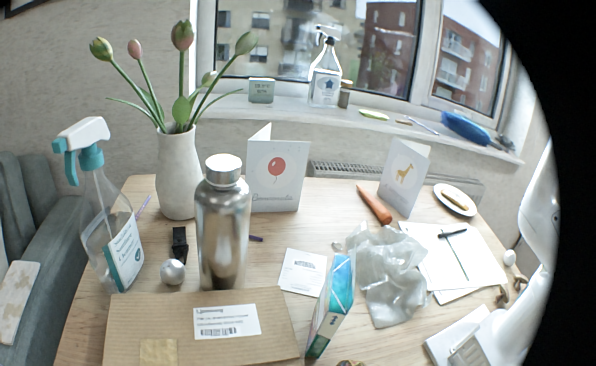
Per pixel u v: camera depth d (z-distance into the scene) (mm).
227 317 369
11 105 687
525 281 400
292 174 572
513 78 771
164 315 363
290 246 543
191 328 351
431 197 723
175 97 758
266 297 399
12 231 664
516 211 1099
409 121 892
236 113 765
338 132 843
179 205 552
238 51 411
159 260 496
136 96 744
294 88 915
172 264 436
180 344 331
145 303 376
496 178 953
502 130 965
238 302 390
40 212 779
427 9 674
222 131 832
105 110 760
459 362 291
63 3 518
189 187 537
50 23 548
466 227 605
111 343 318
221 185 331
